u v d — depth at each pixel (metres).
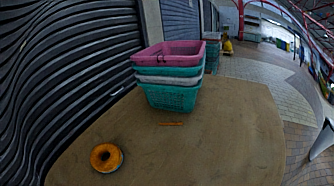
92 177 0.216
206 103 0.430
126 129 0.362
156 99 0.397
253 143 0.255
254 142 0.256
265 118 0.316
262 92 0.440
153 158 0.270
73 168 0.228
